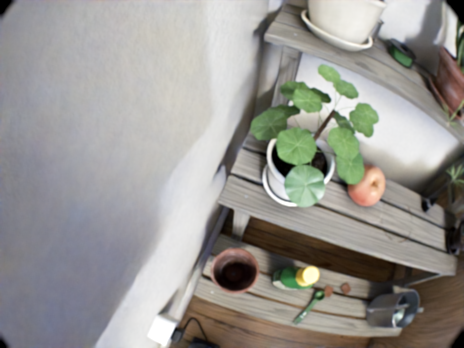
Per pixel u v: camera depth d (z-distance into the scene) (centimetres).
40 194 10.5
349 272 81.3
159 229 32.3
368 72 29.4
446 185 59.5
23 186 8.9
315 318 53.8
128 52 13.8
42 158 10.0
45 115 9.2
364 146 68.9
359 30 26.6
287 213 43.6
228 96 41.9
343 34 28.5
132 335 32.5
